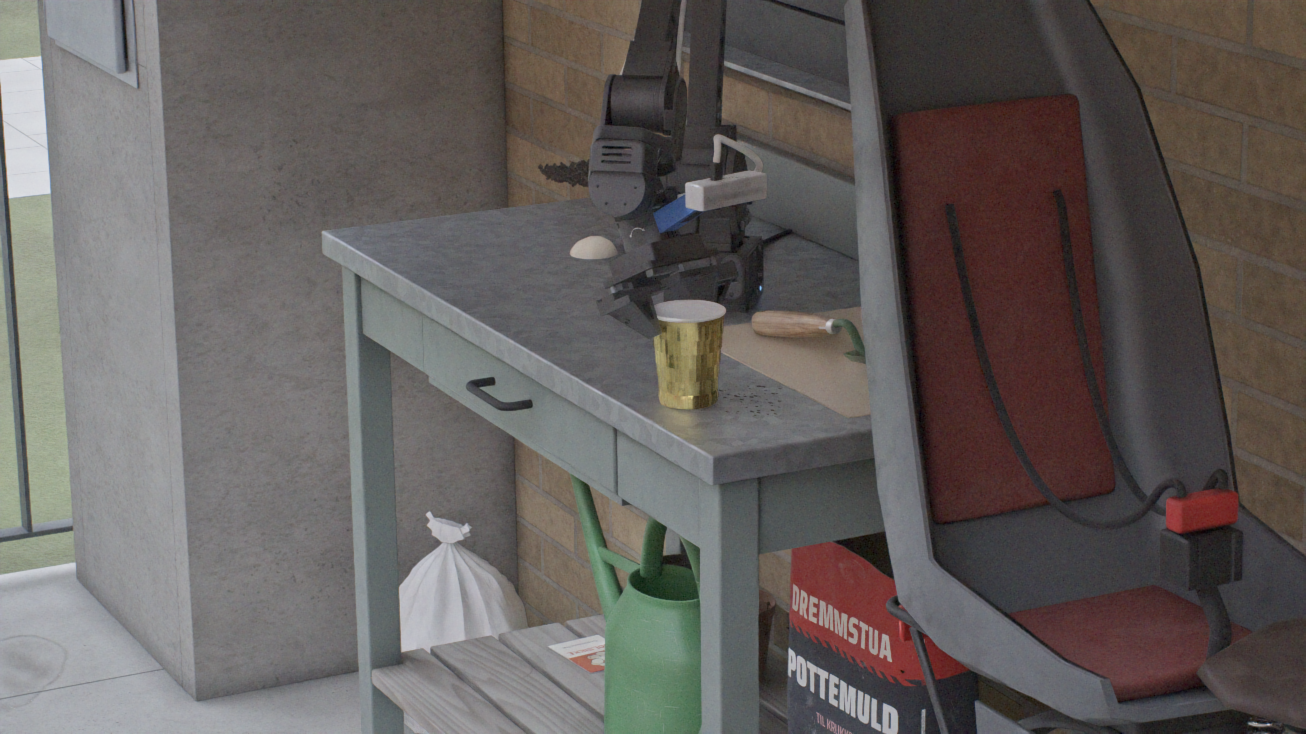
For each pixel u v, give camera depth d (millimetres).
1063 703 2565
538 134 4620
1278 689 2433
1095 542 2882
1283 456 3124
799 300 3615
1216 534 2604
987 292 2822
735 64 3966
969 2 2870
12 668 4864
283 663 4772
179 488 4651
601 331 3501
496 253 3841
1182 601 2803
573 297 3640
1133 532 2897
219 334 4597
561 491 4723
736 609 3146
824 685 3488
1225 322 3179
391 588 4060
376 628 4064
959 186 2805
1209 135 3161
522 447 4833
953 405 2811
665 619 3714
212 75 4497
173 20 4452
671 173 3201
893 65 2820
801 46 3912
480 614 4545
